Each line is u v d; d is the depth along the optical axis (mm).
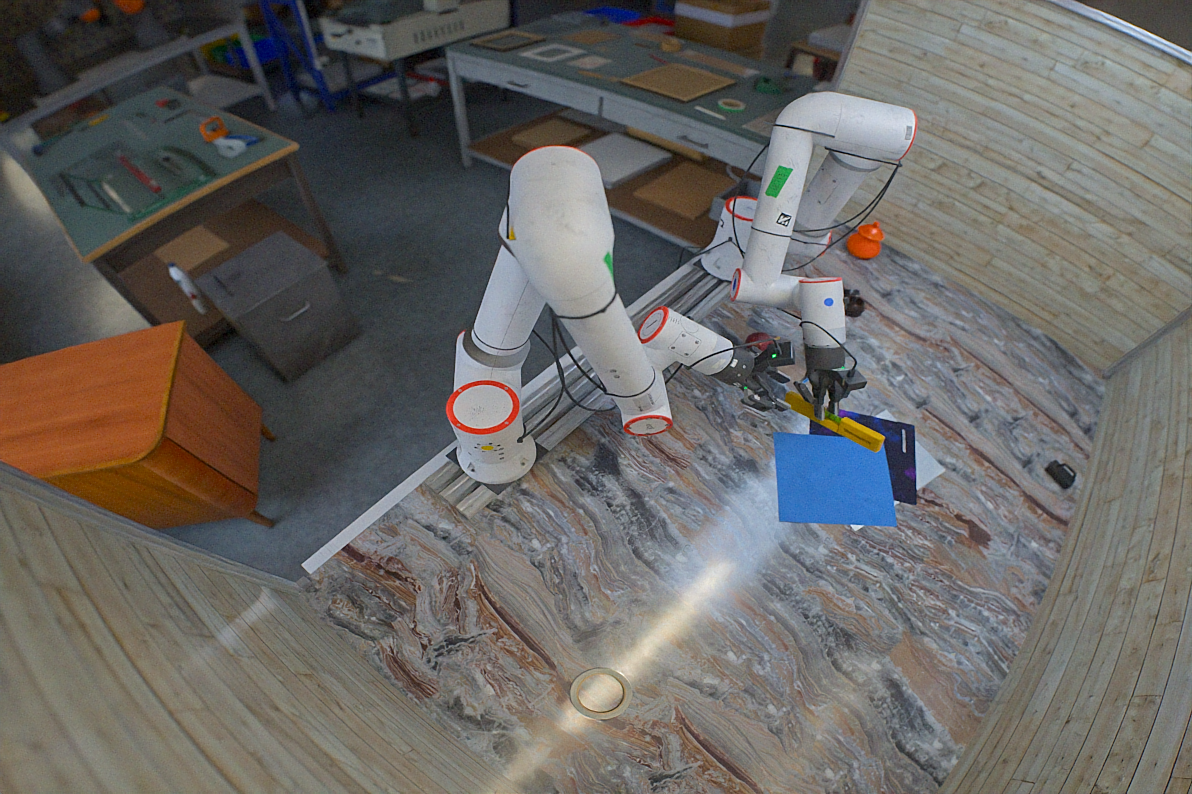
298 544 1737
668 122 1927
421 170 3002
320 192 2893
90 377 1201
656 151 2776
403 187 2897
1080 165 947
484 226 2679
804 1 6220
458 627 900
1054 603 859
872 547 988
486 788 639
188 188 1600
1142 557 704
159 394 1173
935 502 1041
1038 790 530
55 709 211
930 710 800
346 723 538
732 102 1885
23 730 178
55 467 1047
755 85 2039
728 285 1347
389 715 675
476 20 2805
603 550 987
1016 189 1111
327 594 922
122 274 2334
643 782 751
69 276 2546
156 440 1100
